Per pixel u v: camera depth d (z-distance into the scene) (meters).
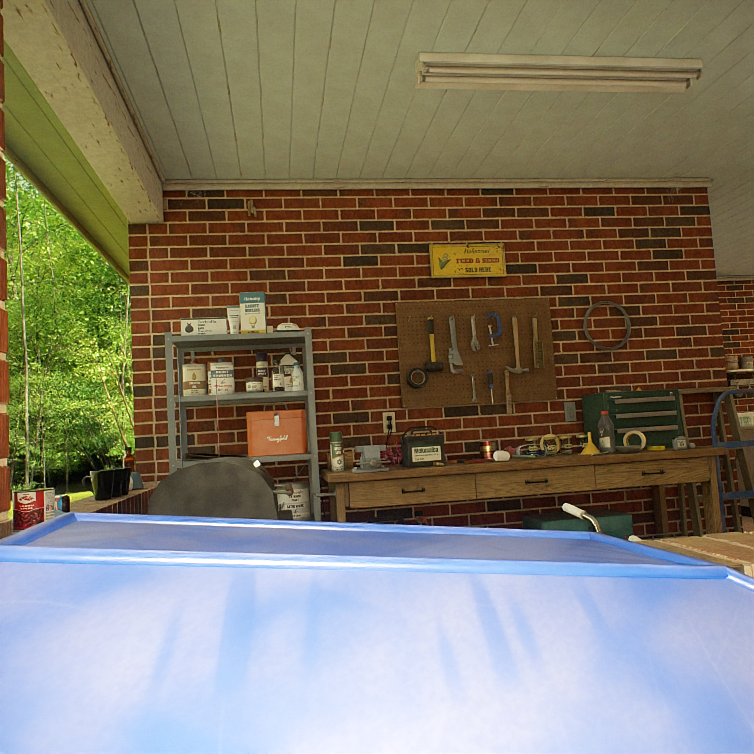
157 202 3.571
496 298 4.000
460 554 0.405
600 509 3.753
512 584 0.350
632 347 4.094
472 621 0.316
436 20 2.442
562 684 0.285
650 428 3.715
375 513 3.779
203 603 0.302
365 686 0.269
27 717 0.233
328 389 3.802
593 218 4.136
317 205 3.890
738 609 0.356
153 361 3.678
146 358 3.673
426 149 3.559
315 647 0.286
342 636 0.294
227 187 3.804
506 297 4.010
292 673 0.270
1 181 0.906
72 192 3.852
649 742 0.261
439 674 0.280
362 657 0.284
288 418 3.415
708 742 0.265
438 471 3.220
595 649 0.309
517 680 0.283
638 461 3.398
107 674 0.256
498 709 0.267
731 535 1.001
